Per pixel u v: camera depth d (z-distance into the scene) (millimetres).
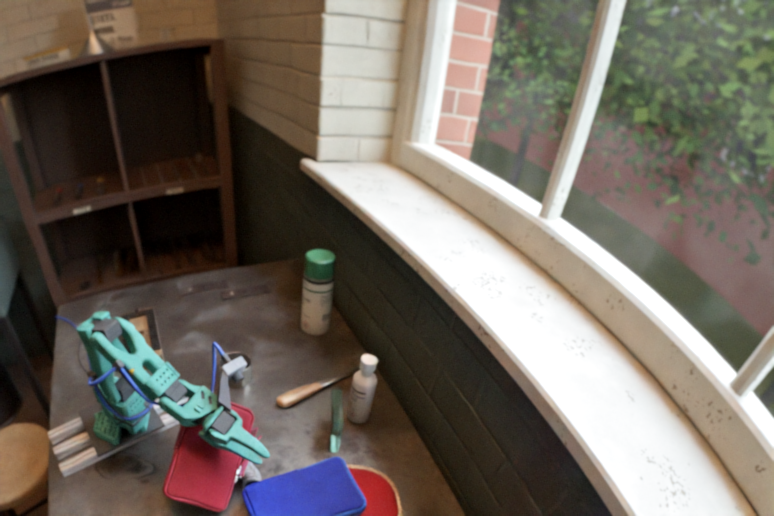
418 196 791
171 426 838
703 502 381
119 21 974
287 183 1138
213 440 653
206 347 967
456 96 784
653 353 474
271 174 1242
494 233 704
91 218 1810
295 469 730
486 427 640
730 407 376
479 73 728
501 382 576
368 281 877
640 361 503
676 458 414
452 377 693
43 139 1425
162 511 742
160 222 1932
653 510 377
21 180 1243
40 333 2084
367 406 795
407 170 881
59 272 2018
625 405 458
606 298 523
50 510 749
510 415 577
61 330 1037
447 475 791
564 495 507
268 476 775
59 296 1693
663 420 447
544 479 539
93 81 1282
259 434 825
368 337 961
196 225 1996
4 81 929
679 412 456
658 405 461
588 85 384
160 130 1549
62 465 776
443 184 783
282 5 715
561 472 504
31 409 2160
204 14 1161
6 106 1263
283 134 1037
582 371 489
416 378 810
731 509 374
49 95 1273
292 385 894
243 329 1000
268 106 1062
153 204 1843
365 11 594
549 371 486
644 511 376
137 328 962
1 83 931
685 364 427
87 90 1307
